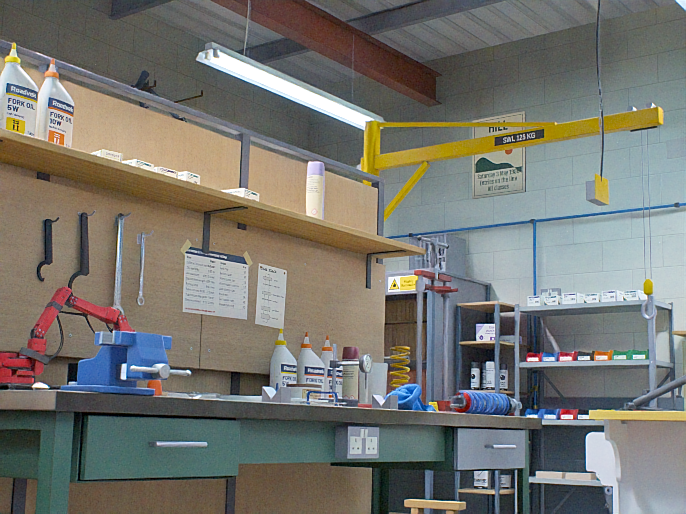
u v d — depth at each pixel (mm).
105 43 7520
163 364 2095
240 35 8229
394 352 8229
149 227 3139
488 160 8158
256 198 3362
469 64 8421
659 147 7322
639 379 7157
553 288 7613
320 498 3748
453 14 7710
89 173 2867
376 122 6146
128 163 2972
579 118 7740
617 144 7521
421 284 3708
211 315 3322
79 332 2896
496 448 3331
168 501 3161
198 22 7986
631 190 7402
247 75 6520
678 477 3167
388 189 8734
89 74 3046
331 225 3555
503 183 8043
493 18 7765
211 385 3350
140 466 2189
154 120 3245
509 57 8197
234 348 3395
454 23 7879
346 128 9119
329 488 3794
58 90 2779
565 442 7420
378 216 4186
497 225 7982
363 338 3975
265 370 3508
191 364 3233
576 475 6997
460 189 8293
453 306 7530
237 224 3514
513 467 3496
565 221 7683
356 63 7633
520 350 7750
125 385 2172
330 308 3825
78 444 2088
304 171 3830
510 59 8189
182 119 7775
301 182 3811
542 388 7572
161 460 2237
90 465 2084
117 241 3008
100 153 2887
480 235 8114
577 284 7548
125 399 2148
